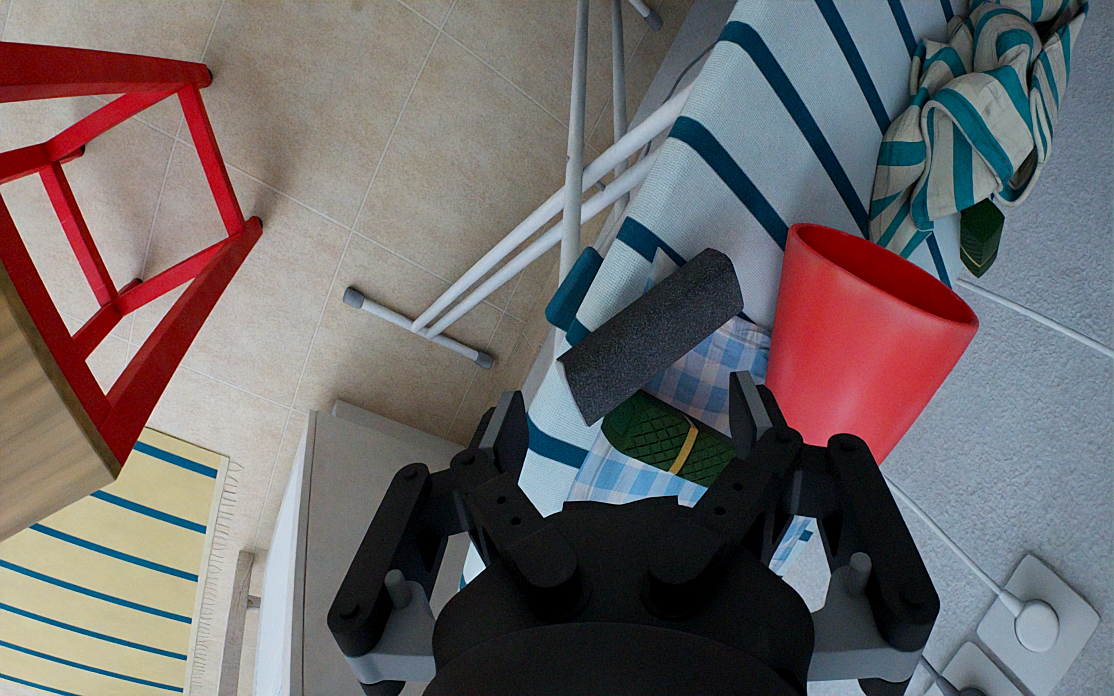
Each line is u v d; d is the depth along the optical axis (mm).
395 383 1130
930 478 412
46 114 583
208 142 657
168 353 411
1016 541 327
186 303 477
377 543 117
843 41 212
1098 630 249
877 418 199
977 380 395
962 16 236
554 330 1109
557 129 1041
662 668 53
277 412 1029
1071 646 259
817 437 221
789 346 225
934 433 421
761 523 110
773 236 245
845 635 81
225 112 748
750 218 234
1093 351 304
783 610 83
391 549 114
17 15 492
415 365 1134
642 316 203
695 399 268
